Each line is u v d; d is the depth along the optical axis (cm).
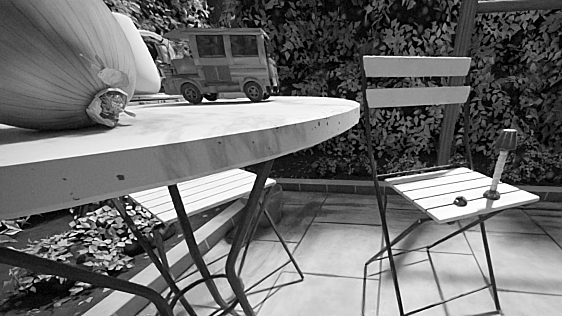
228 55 29.1
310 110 19.7
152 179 9.8
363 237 128.0
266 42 29.9
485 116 211.2
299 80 240.0
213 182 74.5
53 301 86.4
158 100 35.4
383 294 92.9
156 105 30.5
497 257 111.2
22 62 9.3
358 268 106.4
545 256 111.1
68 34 9.9
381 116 240.9
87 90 11.2
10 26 8.8
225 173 82.1
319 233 132.4
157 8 217.5
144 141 9.7
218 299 52.8
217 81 30.3
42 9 9.3
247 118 15.5
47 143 9.3
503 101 211.2
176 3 216.8
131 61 12.9
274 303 90.1
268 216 94.9
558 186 171.7
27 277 83.6
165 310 37.7
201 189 69.5
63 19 9.8
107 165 8.8
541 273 101.3
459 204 57.6
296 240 126.8
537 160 174.3
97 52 10.9
